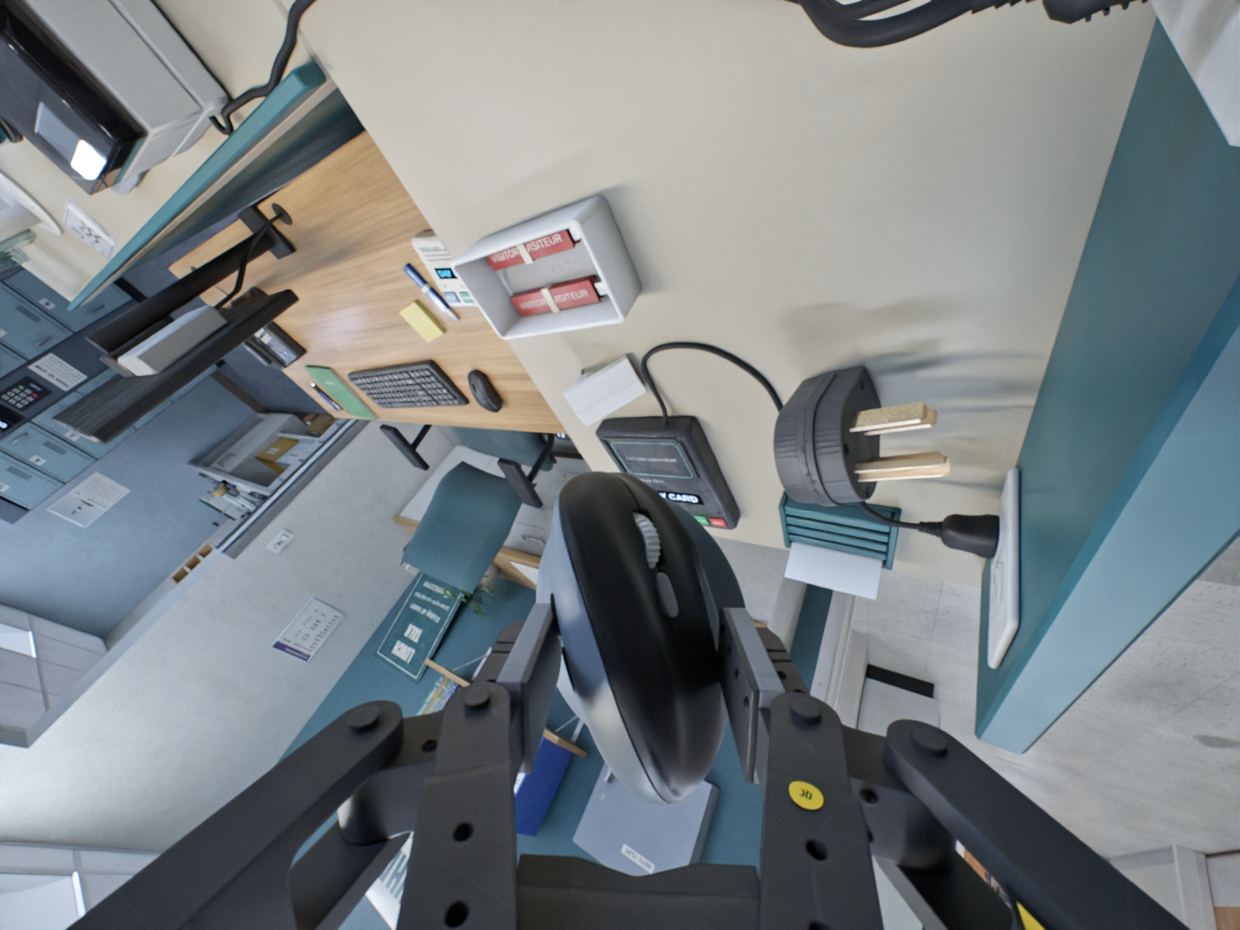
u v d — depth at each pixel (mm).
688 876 57
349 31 287
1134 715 2167
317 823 65
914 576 2082
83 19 306
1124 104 174
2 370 3263
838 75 203
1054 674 230
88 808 1861
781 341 323
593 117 263
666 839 1449
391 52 286
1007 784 67
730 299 315
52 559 3857
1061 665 221
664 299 340
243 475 4030
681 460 450
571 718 1936
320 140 826
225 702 2202
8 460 3323
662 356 387
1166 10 130
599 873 57
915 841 72
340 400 1466
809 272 277
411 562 1751
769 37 204
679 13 211
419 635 2556
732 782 1565
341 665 2636
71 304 1096
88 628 4066
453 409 1169
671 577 122
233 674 2217
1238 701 1776
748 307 314
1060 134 188
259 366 3949
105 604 4136
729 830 1484
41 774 1749
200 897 53
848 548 447
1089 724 2419
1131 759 2512
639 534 119
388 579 2817
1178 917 3068
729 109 231
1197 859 3088
